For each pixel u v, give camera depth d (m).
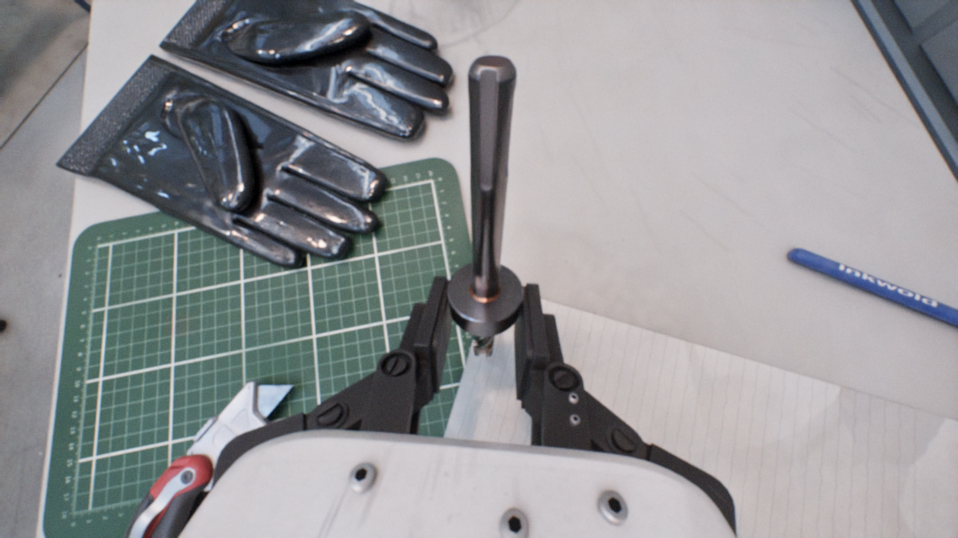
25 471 1.063
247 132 0.239
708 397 0.196
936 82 0.234
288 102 0.259
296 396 0.205
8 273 1.223
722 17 0.258
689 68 0.249
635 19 0.261
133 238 0.235
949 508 0.178
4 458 1.076
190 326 0.218
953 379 0.193
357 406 0.089
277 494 0.055
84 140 0.248
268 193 0.226
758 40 0.251
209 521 0.052
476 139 0.067
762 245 0.216
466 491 0.056
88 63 0.276
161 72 0.256
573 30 0.262
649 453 0.085
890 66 0.253
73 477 0.201
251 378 0.209
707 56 0.250
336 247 0.215
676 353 0.202
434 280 0.125
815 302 0.206
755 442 0.189
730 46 0.251
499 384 0.201
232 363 0.212
